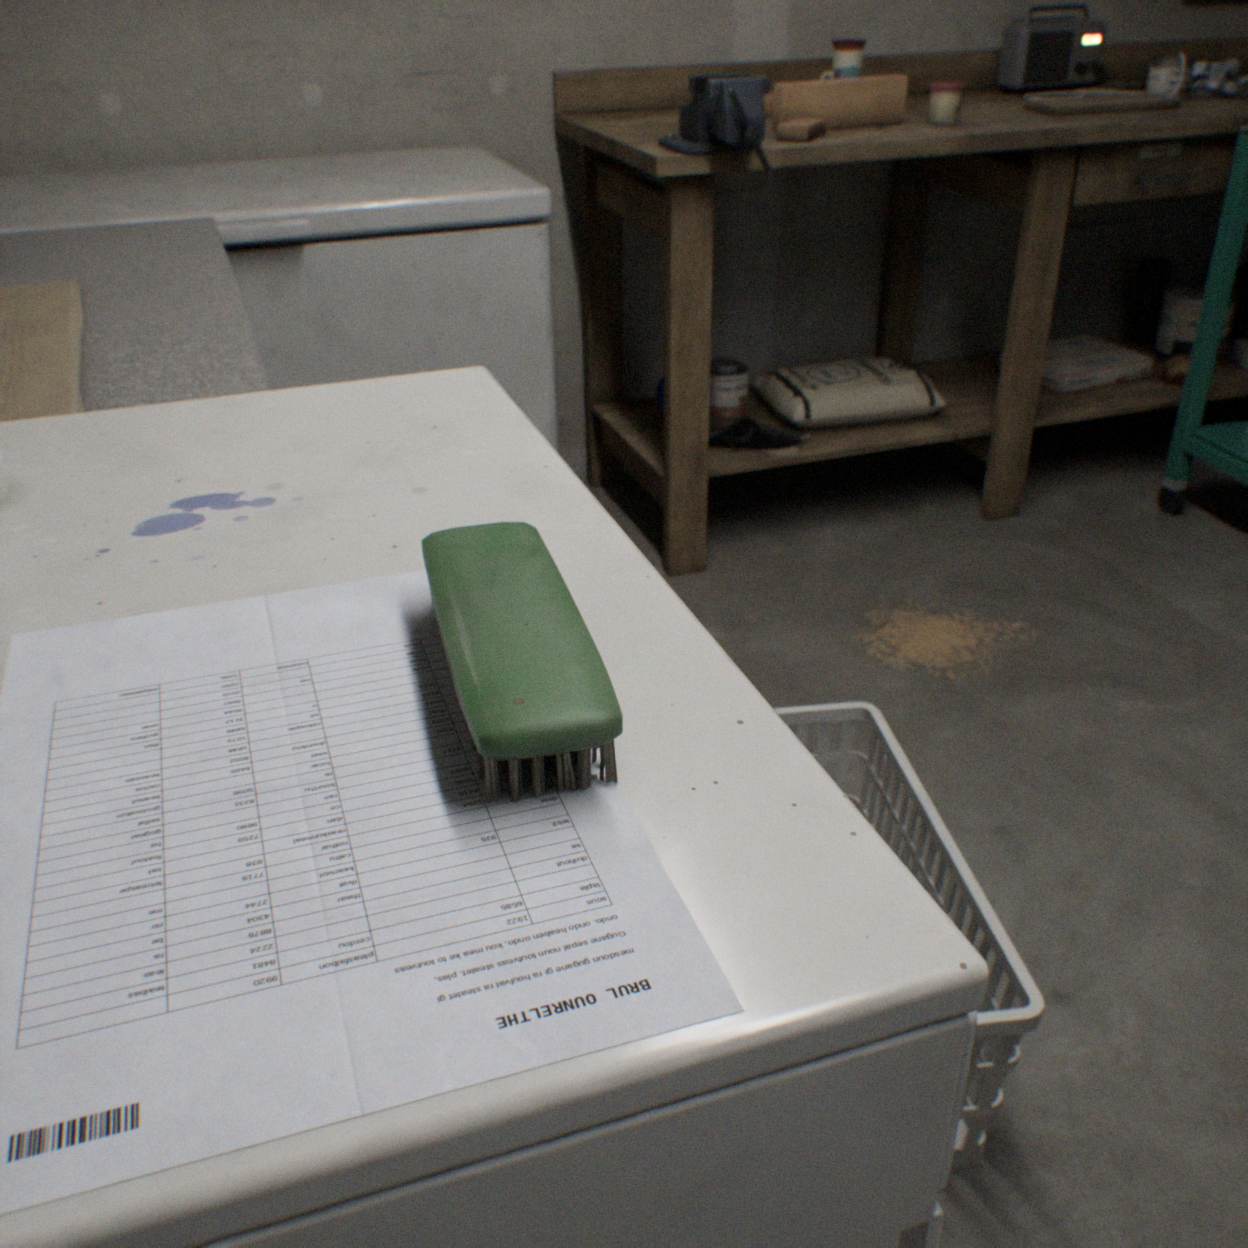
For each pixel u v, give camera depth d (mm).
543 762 473
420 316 2258
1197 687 2336
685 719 526
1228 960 1722
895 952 405
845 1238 444
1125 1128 1485
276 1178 337
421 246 2201
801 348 3298
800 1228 432
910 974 396
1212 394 3098
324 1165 341
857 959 402
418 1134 348
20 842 460
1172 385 3161
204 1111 354
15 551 679
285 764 501
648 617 604
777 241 3133
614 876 439
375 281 2202
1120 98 2752
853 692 2338
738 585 2725
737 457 2775
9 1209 327
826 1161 418
